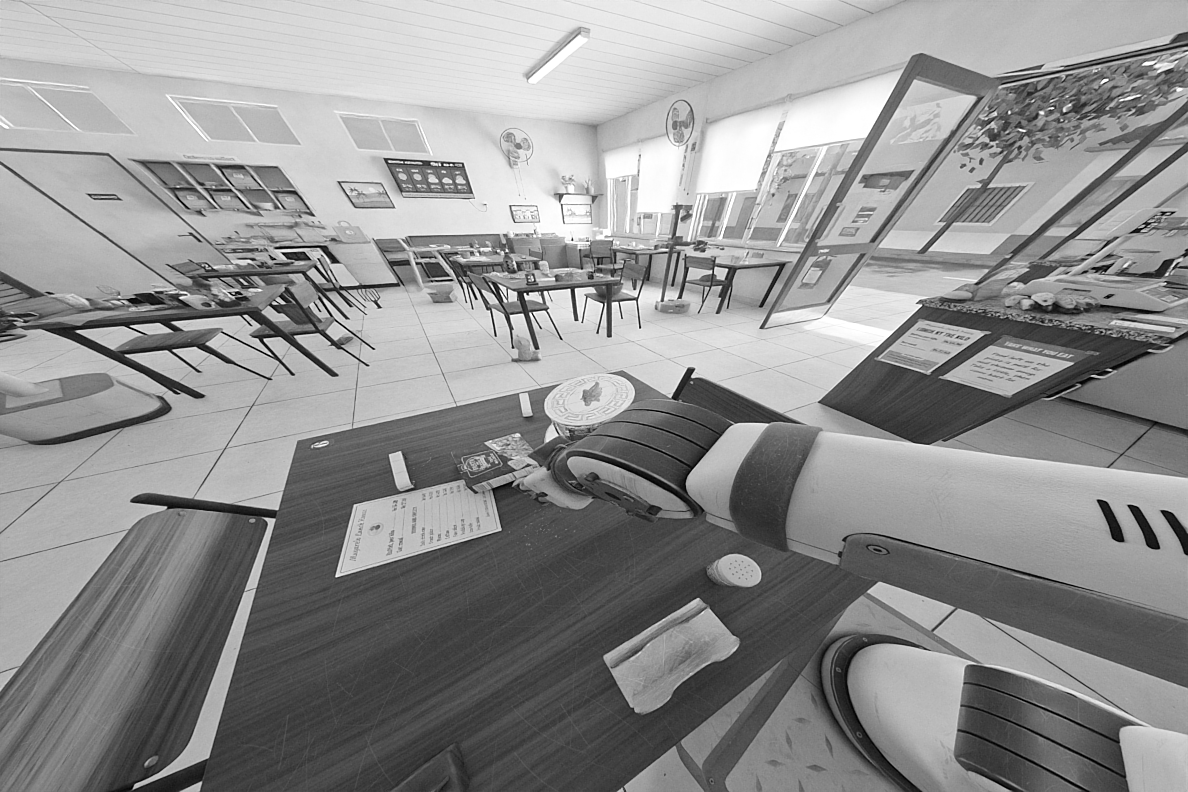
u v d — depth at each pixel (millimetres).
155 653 340
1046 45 1608
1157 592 51
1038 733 206
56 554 1004
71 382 1572
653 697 269
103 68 2736
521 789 250
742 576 334
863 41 2093
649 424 131
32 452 1437
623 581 392
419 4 1910
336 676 312
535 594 379
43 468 1346
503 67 2723
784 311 2854
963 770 234
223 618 407
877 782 294
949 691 278
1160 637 51
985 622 834
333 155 3710
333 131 3561
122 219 3469
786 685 355
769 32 2205
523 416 715
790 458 90
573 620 355
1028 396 1094
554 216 5266
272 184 3703
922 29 1884
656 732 278
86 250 3546
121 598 347
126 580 360
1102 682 727
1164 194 1559
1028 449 1451
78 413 1471
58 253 3483
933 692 282
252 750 269
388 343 2662
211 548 449
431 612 362
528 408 709
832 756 308
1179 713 682
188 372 2171
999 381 1135
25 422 1378
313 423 1637
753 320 3239
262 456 1412
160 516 426
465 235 4911
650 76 2902
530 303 2520
